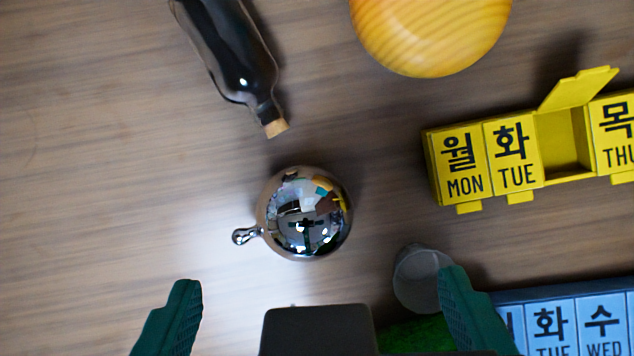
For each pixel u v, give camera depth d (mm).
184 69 384
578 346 388
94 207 395
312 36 382
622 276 407
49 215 395
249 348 410
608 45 386
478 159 368
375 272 404
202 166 392
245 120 389
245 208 397
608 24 384
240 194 395
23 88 384
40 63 382
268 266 402
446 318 258
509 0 327
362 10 328
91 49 381
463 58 331
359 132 391
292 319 169
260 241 400
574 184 398
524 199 372
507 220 401
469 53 329
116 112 387
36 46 380
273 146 391
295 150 392
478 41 326
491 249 403
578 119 378
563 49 386
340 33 382
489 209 399
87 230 397
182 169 392
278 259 402
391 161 394
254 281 403
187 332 242
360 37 343
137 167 392
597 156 369
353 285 405
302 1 379
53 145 389
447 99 389
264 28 381
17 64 382
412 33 322
